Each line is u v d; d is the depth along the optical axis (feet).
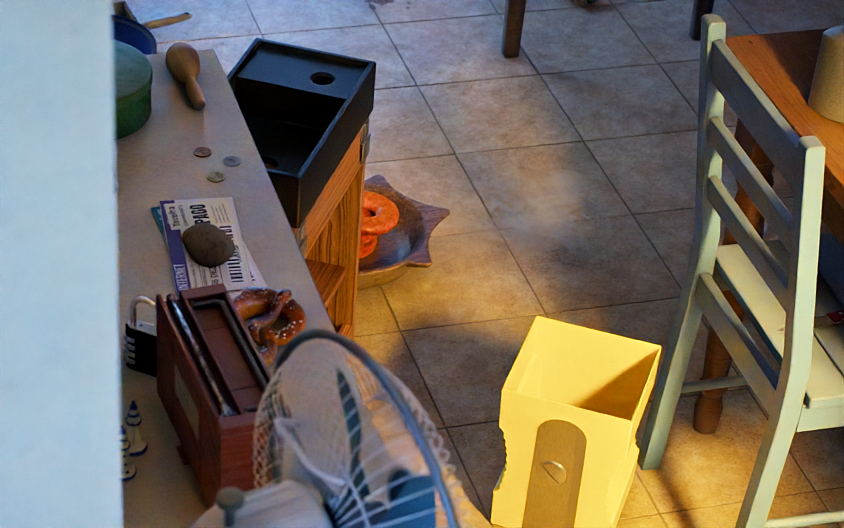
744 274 11.061
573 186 14.423
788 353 10.093
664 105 15.381
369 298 13.255
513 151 14.766
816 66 10.312
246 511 5.562
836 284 11.023
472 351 12.849
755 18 16.550
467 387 12.557
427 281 13.432
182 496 7.421
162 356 7.675
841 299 10.915
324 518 5.577
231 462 7.095
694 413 12.265
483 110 15.208
